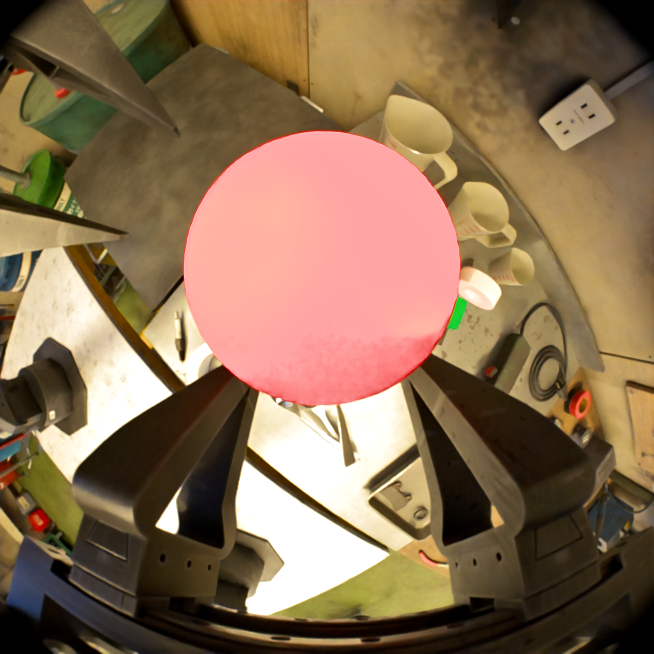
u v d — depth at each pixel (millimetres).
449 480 64
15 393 259
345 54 311
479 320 404
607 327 302
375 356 69
